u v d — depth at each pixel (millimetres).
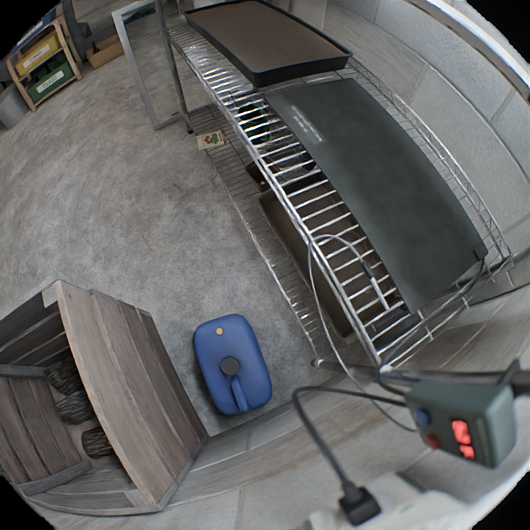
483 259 439
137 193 1177
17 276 1057
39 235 1120
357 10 497
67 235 1119
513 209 434
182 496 412
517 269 477
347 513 135
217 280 1069
